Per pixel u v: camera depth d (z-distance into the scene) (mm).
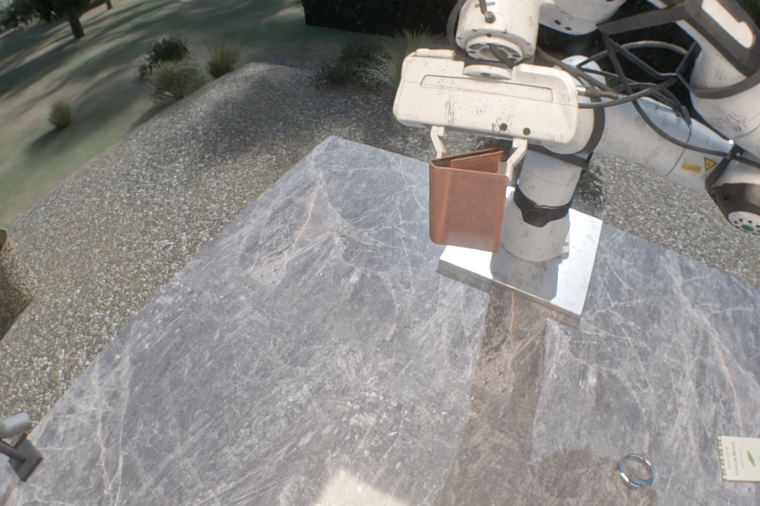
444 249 871
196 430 616
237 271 841
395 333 739
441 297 789
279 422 630
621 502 523
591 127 527
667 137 459
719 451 551
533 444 596
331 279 823
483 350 711
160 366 693
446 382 674
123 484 548
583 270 805
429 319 757
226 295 800
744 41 288
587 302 772
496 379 674
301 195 999
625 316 747
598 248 868
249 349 719
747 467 524
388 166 1070
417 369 691
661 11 300
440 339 729
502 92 391
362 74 3069
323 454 596
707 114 392
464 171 398
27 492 516
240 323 756
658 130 456
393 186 1014
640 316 745
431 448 601
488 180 396
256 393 663
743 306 748
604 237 891
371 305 780
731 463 534
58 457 565
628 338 714
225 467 578
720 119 380
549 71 360
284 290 806
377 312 769
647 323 734
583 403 636
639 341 708
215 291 807
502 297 786
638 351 694
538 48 431
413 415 637
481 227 439
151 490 546
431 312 767
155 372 684
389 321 756
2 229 1686
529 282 788
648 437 586
